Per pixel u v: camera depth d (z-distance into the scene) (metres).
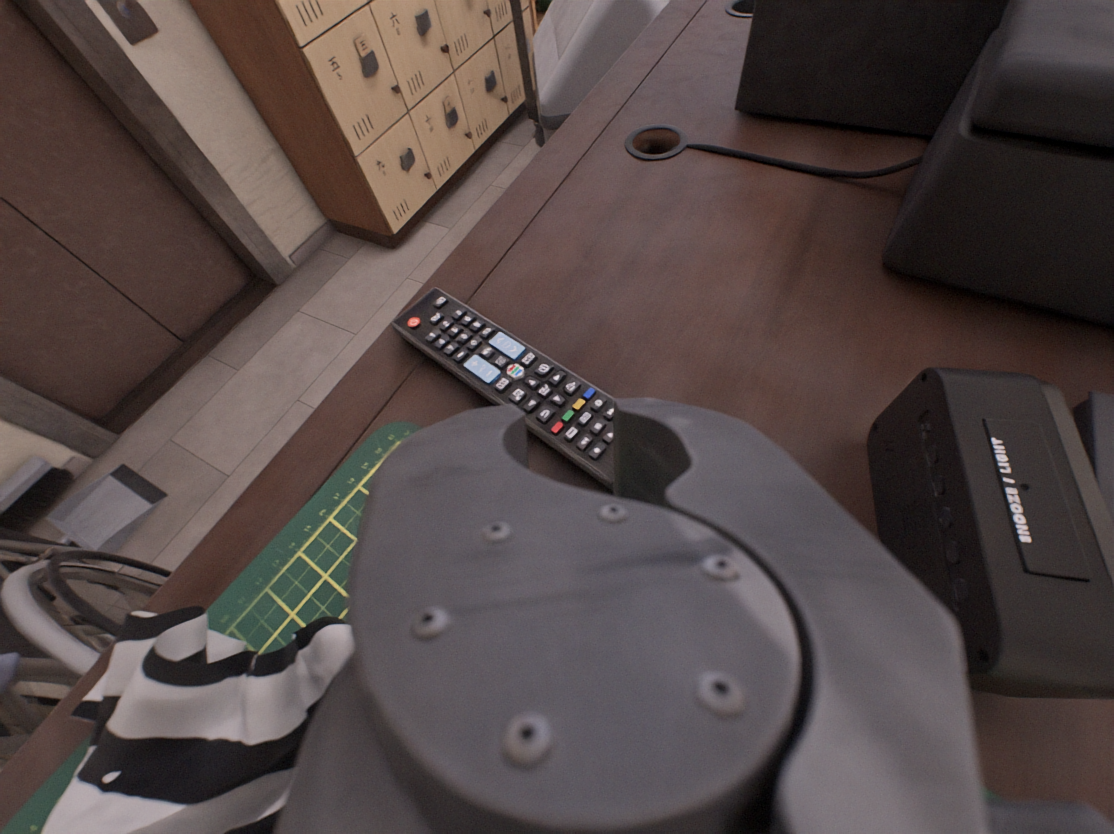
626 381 0.322
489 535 0.060
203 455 1.450
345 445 0.323
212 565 0.290
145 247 1.510
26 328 1.335
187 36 1.328
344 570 0.274
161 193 1.497
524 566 0.055
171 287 1.615
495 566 0.056
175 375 1.637
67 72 1.230
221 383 1.596
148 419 1.554
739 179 0.417
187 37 1.329
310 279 1.821
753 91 0.443
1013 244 0.283
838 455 0.276
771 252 0.367
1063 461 0.185
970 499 0.183
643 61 0.547
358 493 0.299
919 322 0.317
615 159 0.455
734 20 0.571
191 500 1.372
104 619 0.677
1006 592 0.165
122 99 1.249
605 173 0.445
